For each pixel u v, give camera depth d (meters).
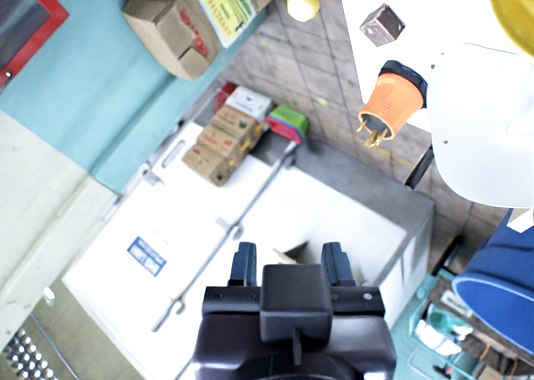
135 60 1.778
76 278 3.607
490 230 2.635
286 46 2.382
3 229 1.668
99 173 1.874
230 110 3.345
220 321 0.201
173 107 2.022
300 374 0.164
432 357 4.451
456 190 0.367
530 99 0.326
